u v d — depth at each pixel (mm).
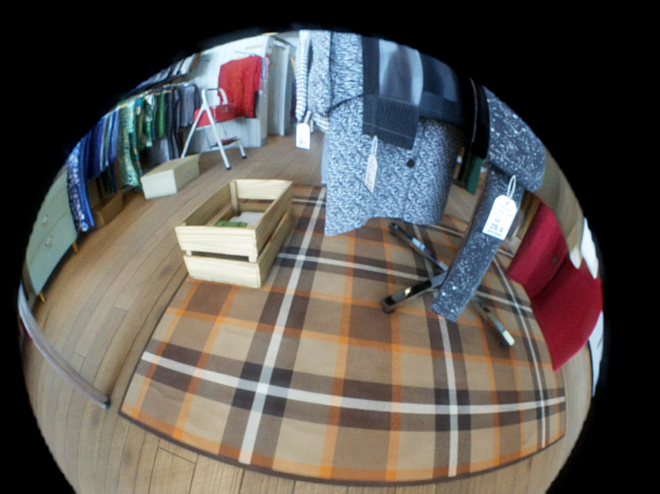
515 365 623
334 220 467
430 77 148
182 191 1350
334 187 409
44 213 386
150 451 432
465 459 448
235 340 649
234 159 1834
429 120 320
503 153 111
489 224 163
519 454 415
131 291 752
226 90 1347
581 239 92
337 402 558
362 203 445
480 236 226
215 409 525
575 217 91
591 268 81
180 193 1328
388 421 529
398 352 650
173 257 875
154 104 855
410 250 960
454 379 598
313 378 594
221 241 643
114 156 860
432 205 492
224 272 741
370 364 625
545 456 366
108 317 670
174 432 473
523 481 342
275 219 751
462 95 158
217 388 559
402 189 473
